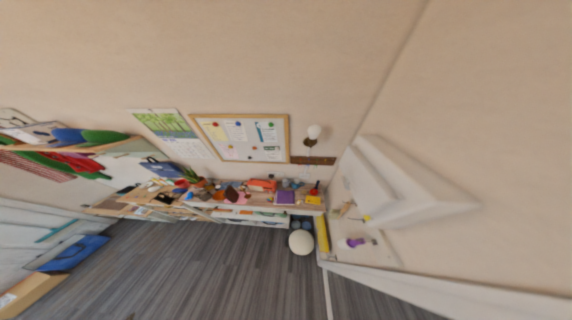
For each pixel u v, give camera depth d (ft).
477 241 0.591
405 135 1.033
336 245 2.445
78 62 1.463
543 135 0.449
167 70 1.447
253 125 1.926
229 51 1.256
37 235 3.706
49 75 1.618
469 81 0.659
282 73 1.368
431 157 0.820
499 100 0.555
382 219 0.937
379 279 1.170
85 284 3.612
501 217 0.527
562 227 0.407
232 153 2.538
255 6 1.010
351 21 1.029
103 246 4.486
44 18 1.181
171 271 3.831
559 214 0.413
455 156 0.696
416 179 0.729
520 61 0.508
